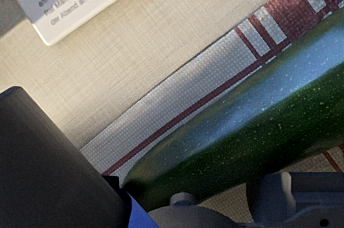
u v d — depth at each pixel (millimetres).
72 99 328
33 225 92
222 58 292
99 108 325
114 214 108
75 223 98
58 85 327
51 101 332
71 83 325
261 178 269
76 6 299
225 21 288
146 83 312
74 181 103
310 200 218
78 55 317
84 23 310
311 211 214
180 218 192
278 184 245
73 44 316
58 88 328
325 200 218
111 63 313
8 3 318
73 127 334
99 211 104
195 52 298
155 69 307
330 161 295
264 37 282
